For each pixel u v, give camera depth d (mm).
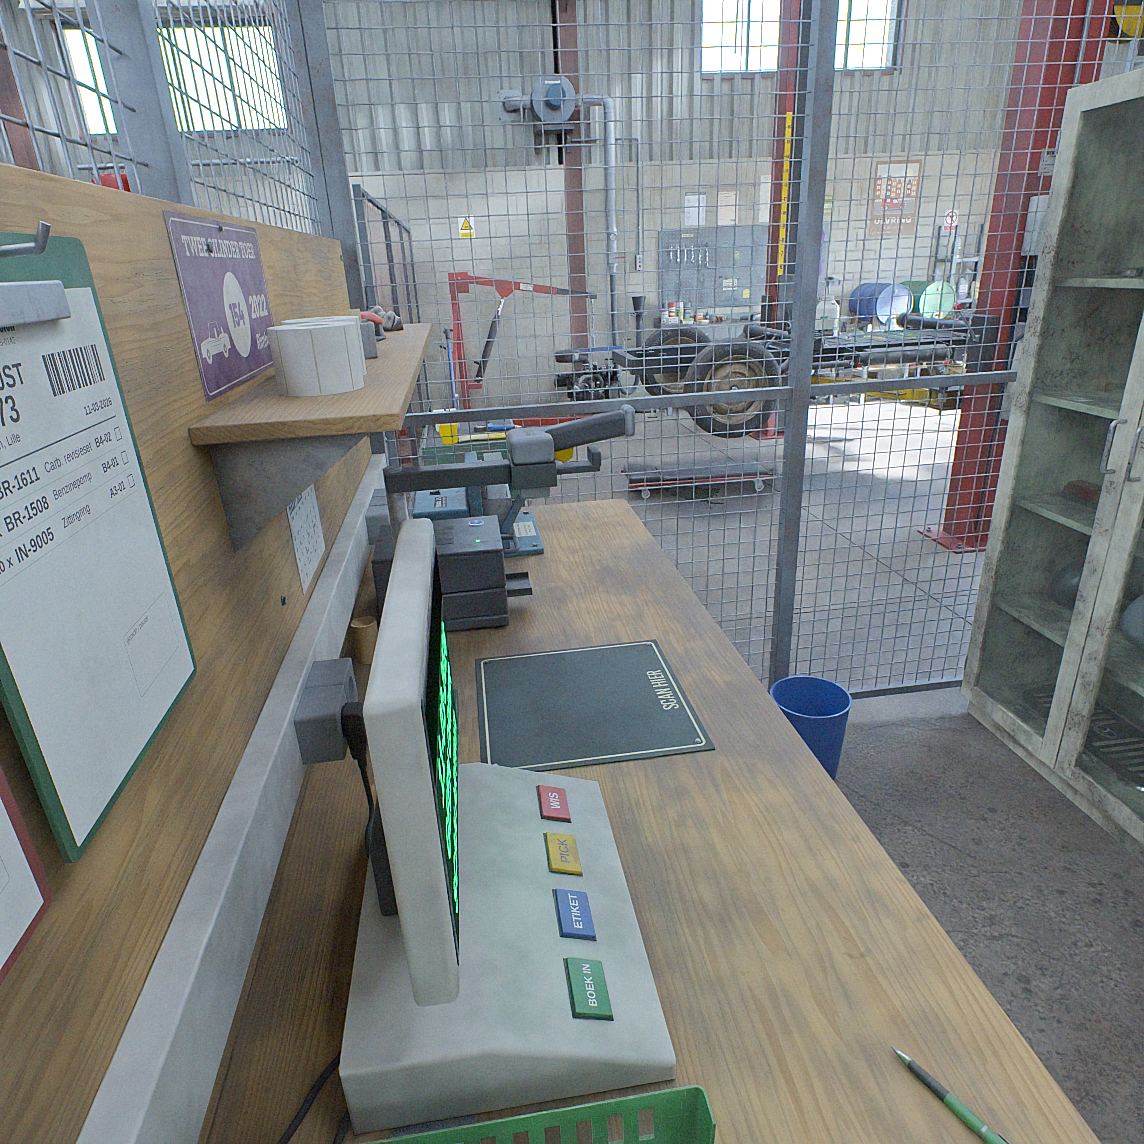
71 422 470
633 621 1449
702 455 6257
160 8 4958
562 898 759
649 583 1614
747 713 1142
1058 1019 1608
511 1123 555
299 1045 684
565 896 763
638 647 1346
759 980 723
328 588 1182
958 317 5776
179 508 681
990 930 1823
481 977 655
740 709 1153
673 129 7207
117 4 741
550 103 6637
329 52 1720
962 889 1943
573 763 1044
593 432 1025
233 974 609
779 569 2394
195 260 783
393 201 7105
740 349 4398
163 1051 484
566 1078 618
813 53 1865
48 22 6261
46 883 400
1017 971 1718
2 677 381
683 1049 664
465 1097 609
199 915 586
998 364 3748
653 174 7329
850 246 7845
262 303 1036
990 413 3841
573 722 1137
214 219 865
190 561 695
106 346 527
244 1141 610
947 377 2221
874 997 701
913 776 2364
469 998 637
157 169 797
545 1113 557
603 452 6517
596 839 868
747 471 5261
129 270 625
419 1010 629
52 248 468
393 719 469
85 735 451
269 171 6876
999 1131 591
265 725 830
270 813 745
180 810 621
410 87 6810
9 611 391
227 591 787
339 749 884
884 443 6342
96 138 6604
